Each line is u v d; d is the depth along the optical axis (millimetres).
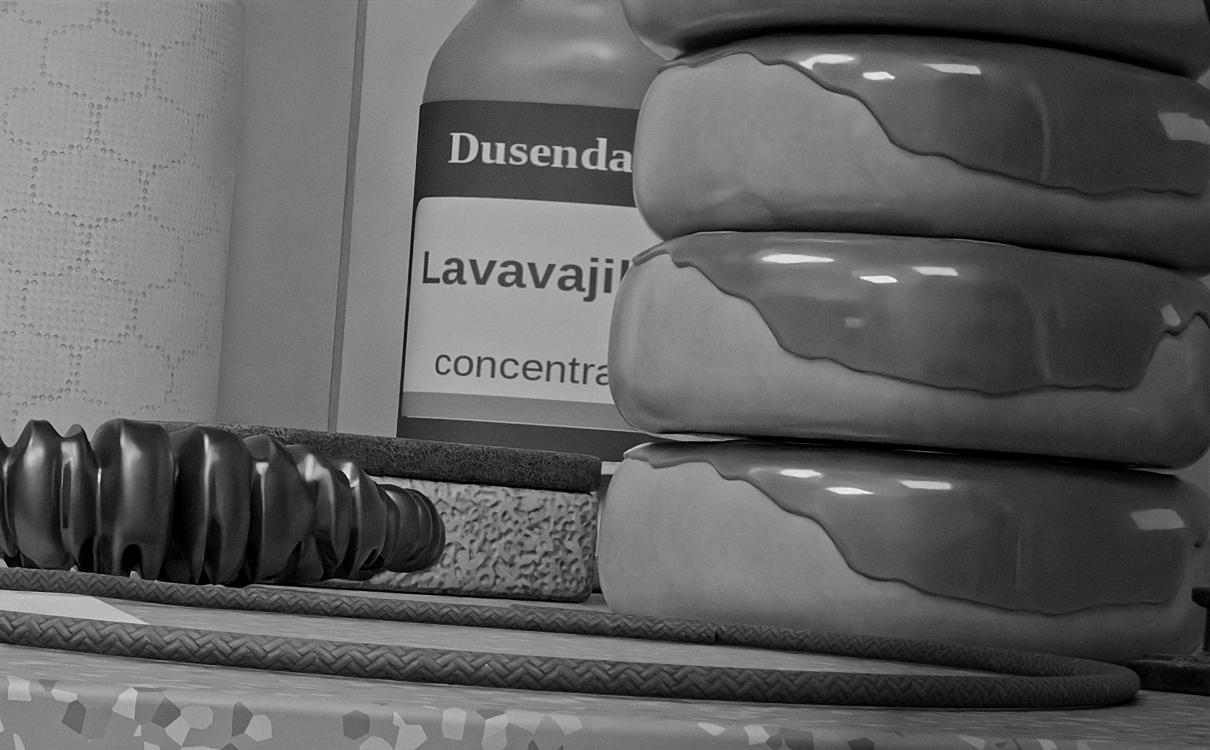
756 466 446
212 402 766
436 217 780
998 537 431
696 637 438
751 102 454
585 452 763
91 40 730
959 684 294
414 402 779
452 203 777
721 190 460
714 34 473
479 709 249
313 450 473
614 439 763
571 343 765
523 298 768
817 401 436
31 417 723
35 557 452
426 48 878
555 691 280
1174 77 452
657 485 464
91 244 728
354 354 871
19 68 727
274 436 610
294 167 872
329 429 870
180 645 283
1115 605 436
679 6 468
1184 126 446
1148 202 443
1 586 423
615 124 767
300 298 871
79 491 452
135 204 734
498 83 774
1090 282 432
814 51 449
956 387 428
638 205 491
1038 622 433
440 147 781
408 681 280
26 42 727
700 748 250
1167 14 447
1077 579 433
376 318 873
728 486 448
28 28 727
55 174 726
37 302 724
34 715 245
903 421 432
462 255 774
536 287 767
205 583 469
